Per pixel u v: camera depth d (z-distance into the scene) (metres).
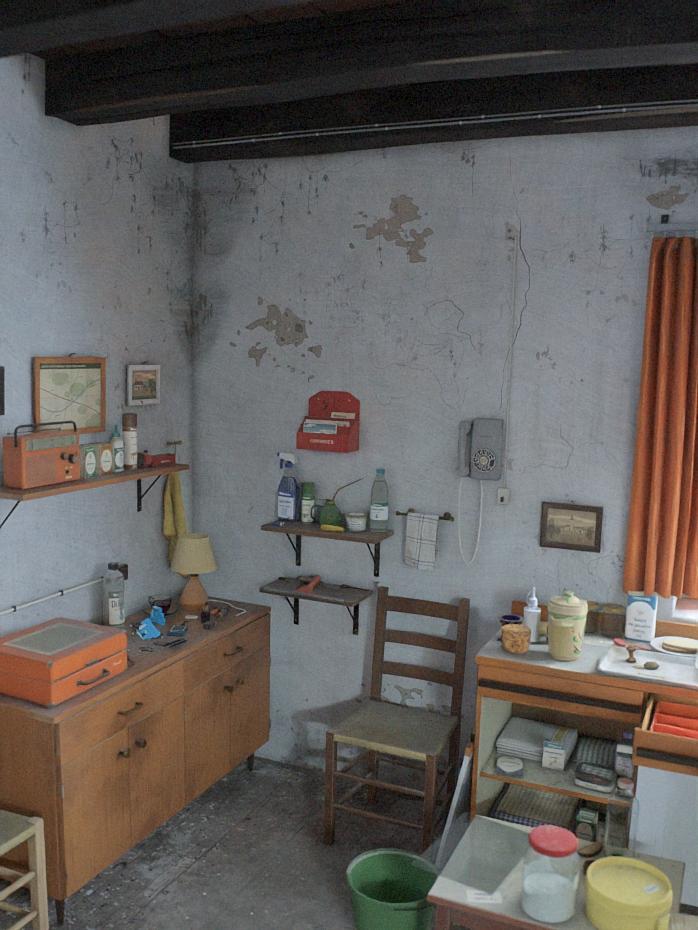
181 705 3.084
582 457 3.117
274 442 3.642
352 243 3.398
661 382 2.882
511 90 2.904
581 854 2.390
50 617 3.078
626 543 3.045
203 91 2.600
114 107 2.770
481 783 2.936
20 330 2.843
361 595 3.440
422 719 3.254
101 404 3.221
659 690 2.572
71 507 3.137
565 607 2.732
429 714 3.296
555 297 3.098
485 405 3.246
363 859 2.646
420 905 2.441
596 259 3.025
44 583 3.039
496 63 2.273
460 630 3.270
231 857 3.075
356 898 2.484
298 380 3.565
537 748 2.989
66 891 2.577
